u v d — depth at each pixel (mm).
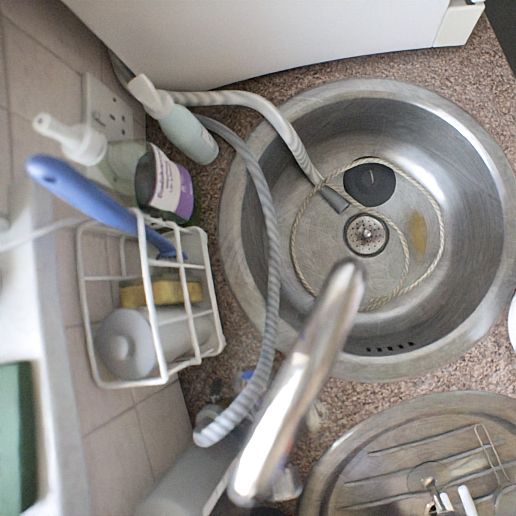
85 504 173
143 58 301
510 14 1453
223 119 407
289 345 369
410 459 382
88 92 273
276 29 319
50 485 162
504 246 388
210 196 394
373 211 546
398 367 366
